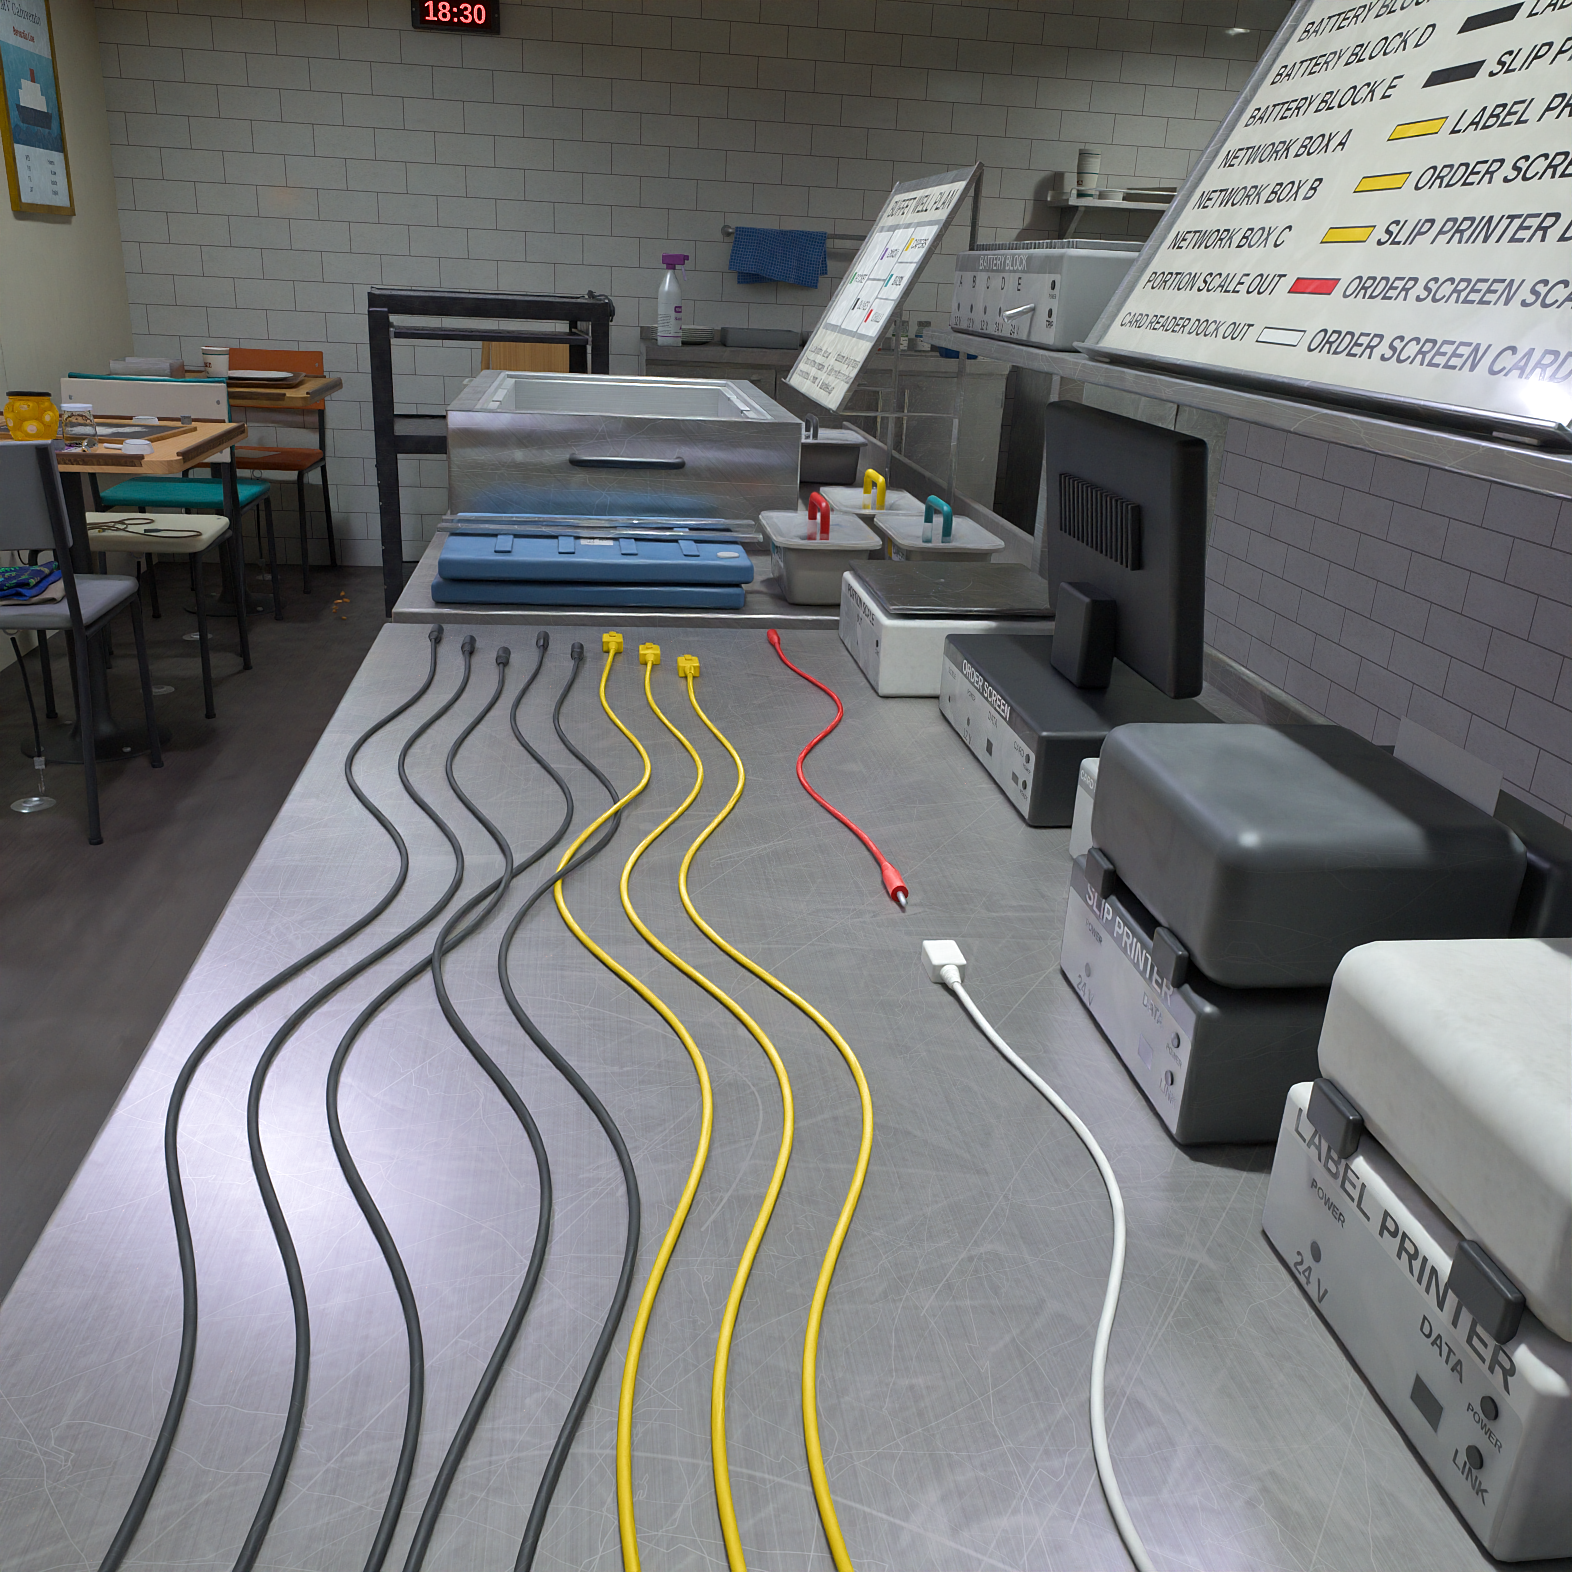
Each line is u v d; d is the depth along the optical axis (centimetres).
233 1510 36.0
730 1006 61.3
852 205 518.8
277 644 430.3
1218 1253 47.5
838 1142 52.5
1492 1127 36.4
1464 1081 37.7
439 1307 43.3
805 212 517.5
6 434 303.8
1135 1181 51.1
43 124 416.9
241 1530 35.4
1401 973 42.0
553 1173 49.9
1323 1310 44.4
